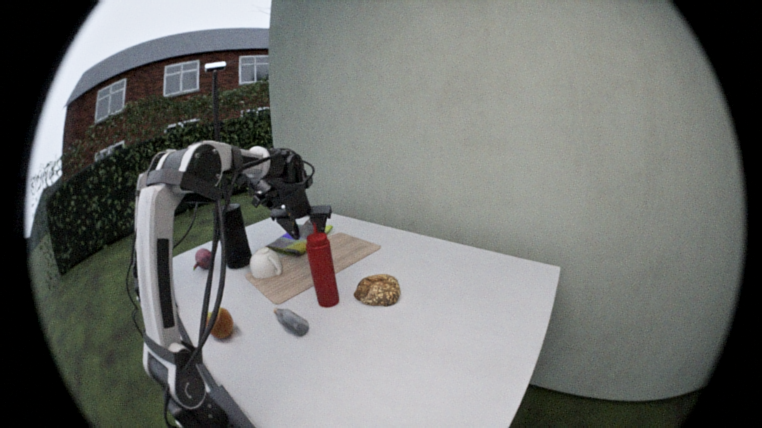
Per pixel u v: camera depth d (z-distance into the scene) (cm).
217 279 74.4
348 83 111.0
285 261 84.7
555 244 79.3
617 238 63.7
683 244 43.2
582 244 72.8
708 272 30.0
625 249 62.2
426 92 91.2
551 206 76.9
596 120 58.5
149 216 21.8
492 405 34.8
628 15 30.8
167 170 23.6
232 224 75.4
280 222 63.3
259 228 114.3
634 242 59.3
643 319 58.8
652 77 37.1
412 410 36.2
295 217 60.6
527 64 66.1
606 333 71.1
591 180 65.6
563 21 51.4
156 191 22.4
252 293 68.3
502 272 72.7
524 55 65.4
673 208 45.4
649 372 53.8
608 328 70.4
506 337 49.4
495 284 67.7
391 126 105.3
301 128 140.0
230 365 43.4
